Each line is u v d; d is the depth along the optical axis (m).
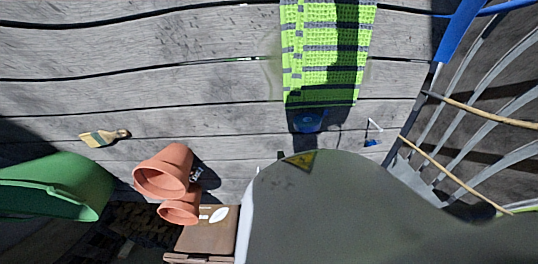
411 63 0.305
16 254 0.970
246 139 0.420
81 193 0.390
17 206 0.415
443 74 0.836
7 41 0.248
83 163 0.431
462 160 0.740
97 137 0.381
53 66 0.273
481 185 0.646
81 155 0.442
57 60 0.267
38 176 0.343
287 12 0.246
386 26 0.262
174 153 0.376
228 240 0.937
